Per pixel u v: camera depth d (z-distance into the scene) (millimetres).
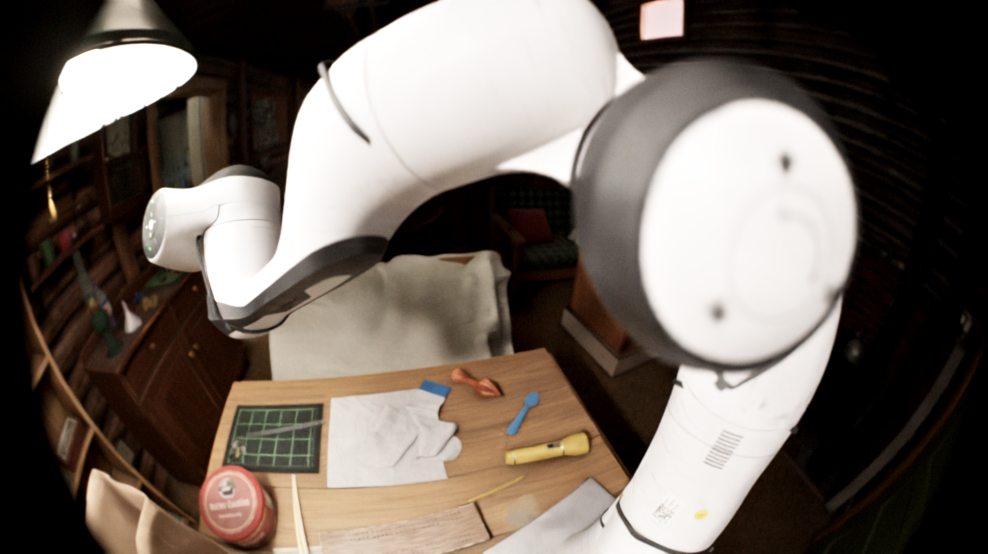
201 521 278
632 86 74
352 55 115
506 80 106
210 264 203
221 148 1652
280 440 564
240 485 373
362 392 767
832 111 1290
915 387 443
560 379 883
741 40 1919
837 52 951
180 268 203
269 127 2579
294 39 1586
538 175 2934
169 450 596
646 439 1450
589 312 2064
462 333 1254
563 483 587
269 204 248
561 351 2099
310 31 1521
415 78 107
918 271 557
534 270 2466
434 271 1204
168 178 2742
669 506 173
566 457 650
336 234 158
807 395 111
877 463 478
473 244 3073
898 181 821
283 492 451
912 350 710
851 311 1380
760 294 53
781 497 921
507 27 94
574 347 2142
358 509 474
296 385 738
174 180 2808
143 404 495
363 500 496
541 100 112
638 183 62
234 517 304
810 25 1074
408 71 106
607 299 82
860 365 956
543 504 539
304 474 510
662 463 192
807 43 1222
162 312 756
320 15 1269
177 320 869
